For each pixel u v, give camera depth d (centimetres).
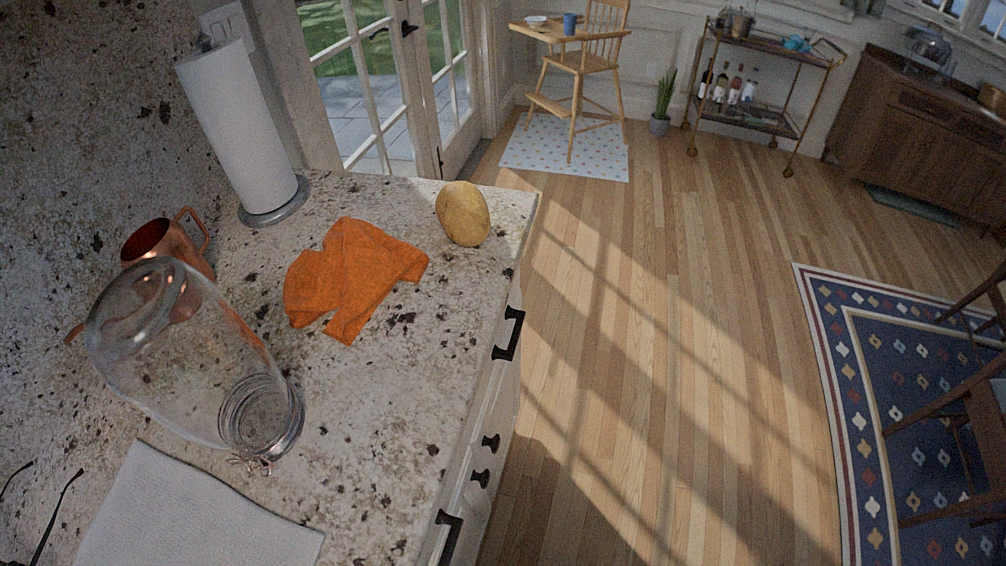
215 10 53.9
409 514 31.5
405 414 38.3
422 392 39.9
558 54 216.3
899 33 152.2
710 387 130.6
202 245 54.8
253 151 52.8
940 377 114.8
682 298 159.1
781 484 103.1
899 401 112.6
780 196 206.0
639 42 230.6
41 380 34.6
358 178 67.9
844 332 138.6
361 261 49.4
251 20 62.8
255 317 47.5
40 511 26.5
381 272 49.3
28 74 26.8
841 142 204.3
